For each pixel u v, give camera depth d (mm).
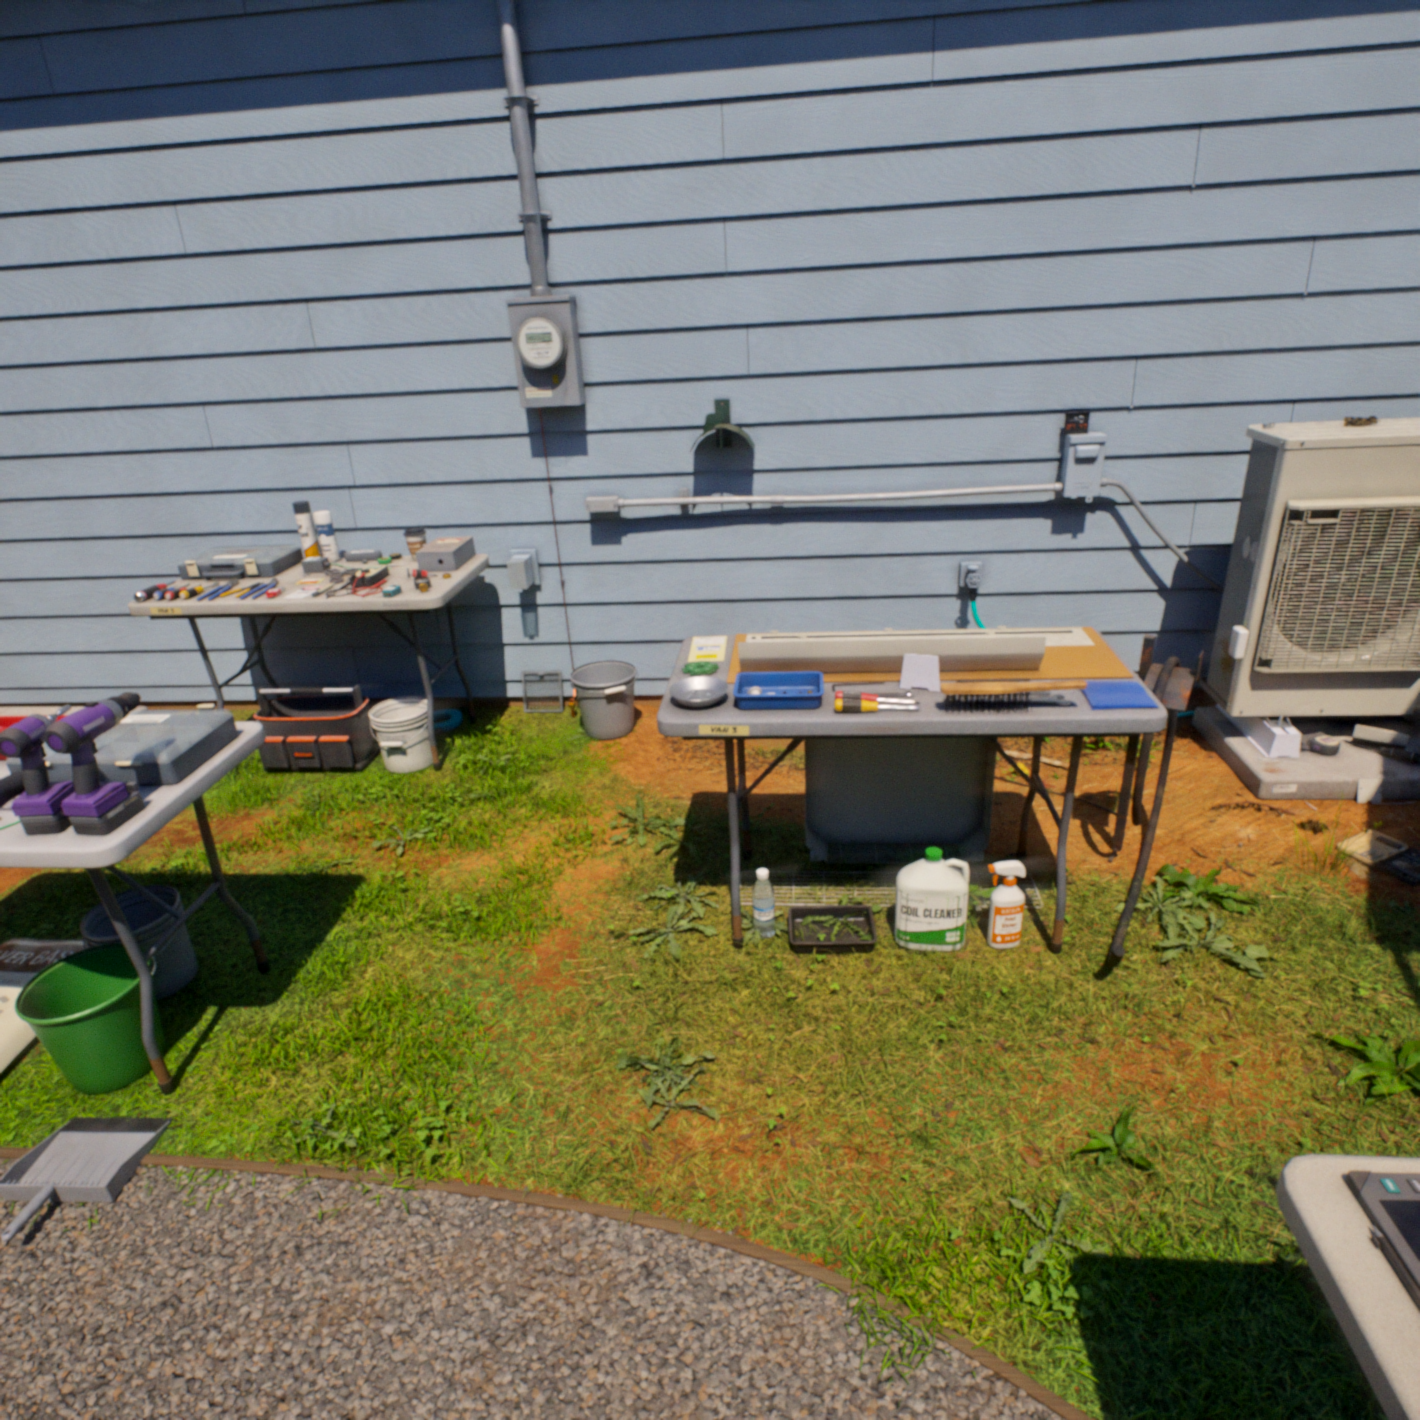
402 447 3721
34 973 2477
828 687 2328
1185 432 3422
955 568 3720
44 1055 2325
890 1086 2085
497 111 3184
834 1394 1518
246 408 3712
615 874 2922
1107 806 3135
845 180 3180
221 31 3165
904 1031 2242
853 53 3025
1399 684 3165
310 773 3688
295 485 3821
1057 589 3712
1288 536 2958
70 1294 1744
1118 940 2458
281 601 3316
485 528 3834
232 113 3264
